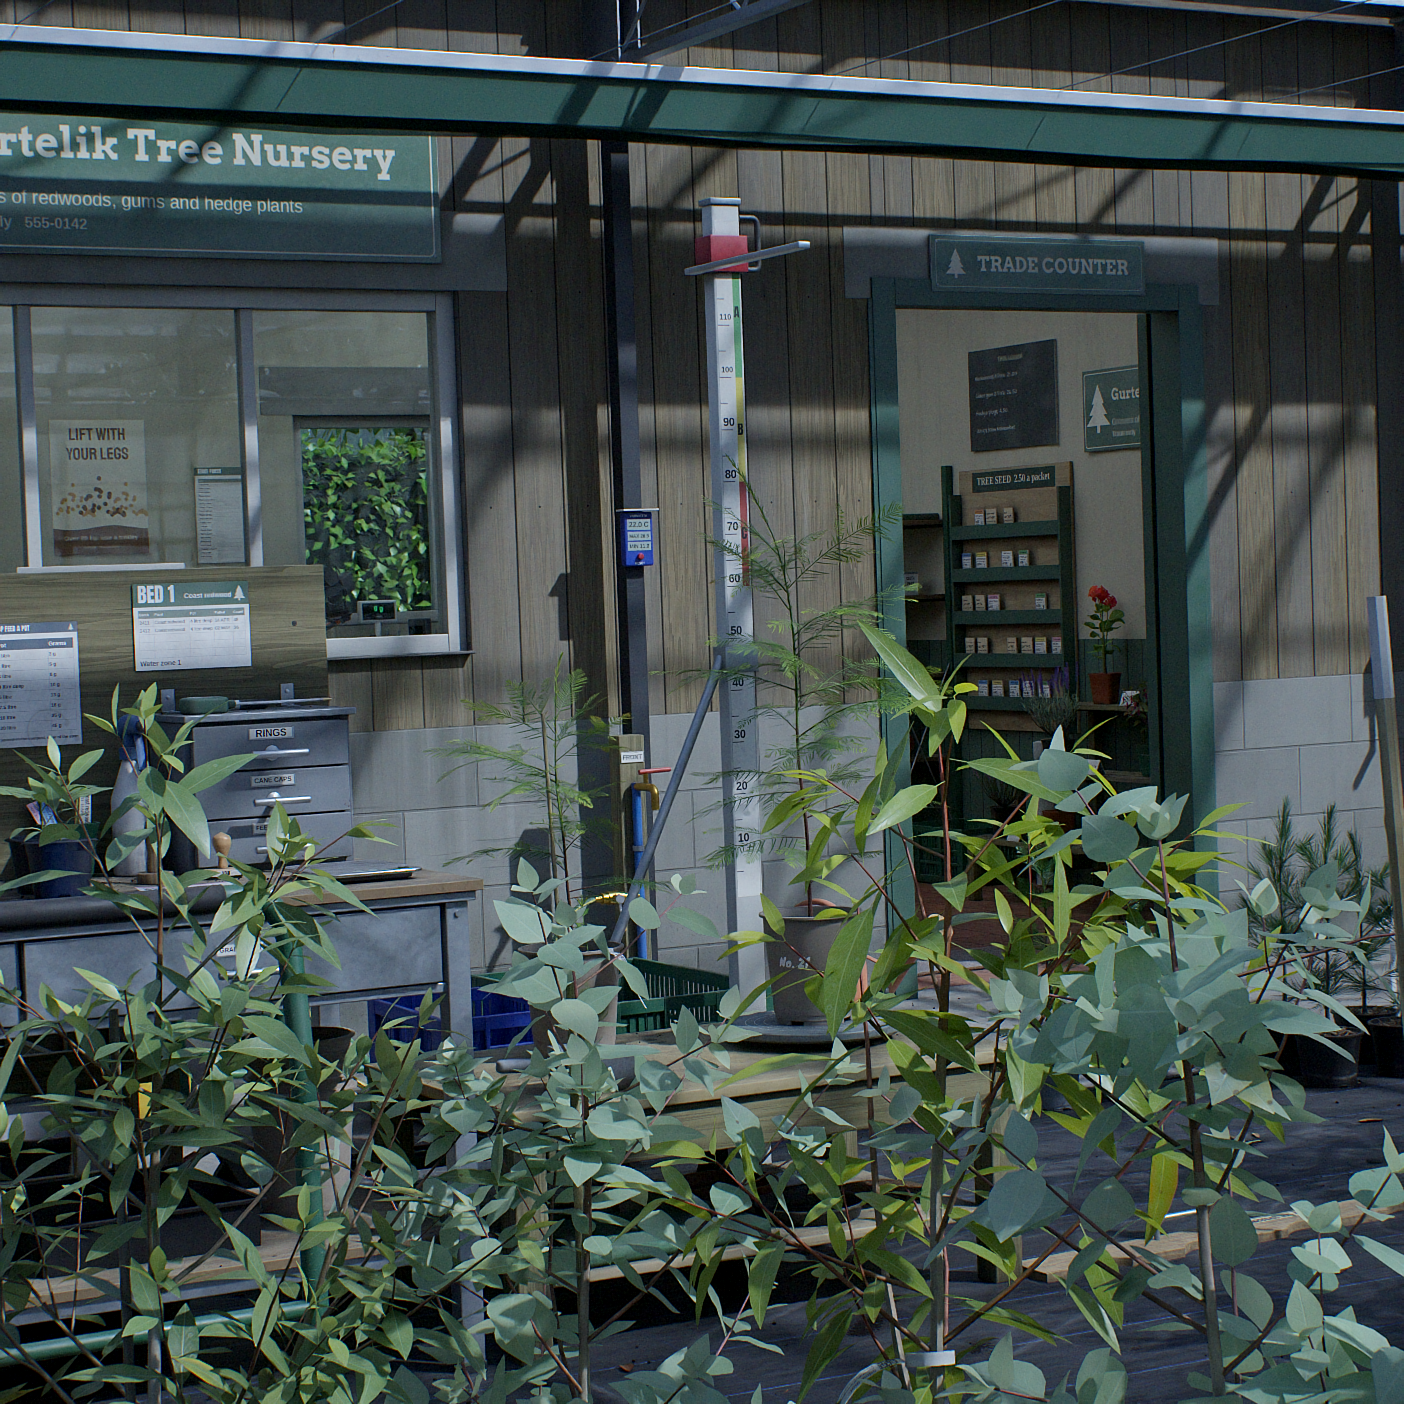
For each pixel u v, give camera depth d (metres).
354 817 7.920
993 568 12.203
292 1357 2.086
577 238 8.212
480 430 8.079
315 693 5.221
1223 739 9.356
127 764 4.949
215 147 7.681
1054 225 9.001
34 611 4.972
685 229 8.378
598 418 8.254
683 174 8.372
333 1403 2.124
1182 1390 4.469
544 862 8.198
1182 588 9.281
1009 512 12.136
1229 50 9.316
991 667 12.354
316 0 7.824
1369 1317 4.862
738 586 5.624
